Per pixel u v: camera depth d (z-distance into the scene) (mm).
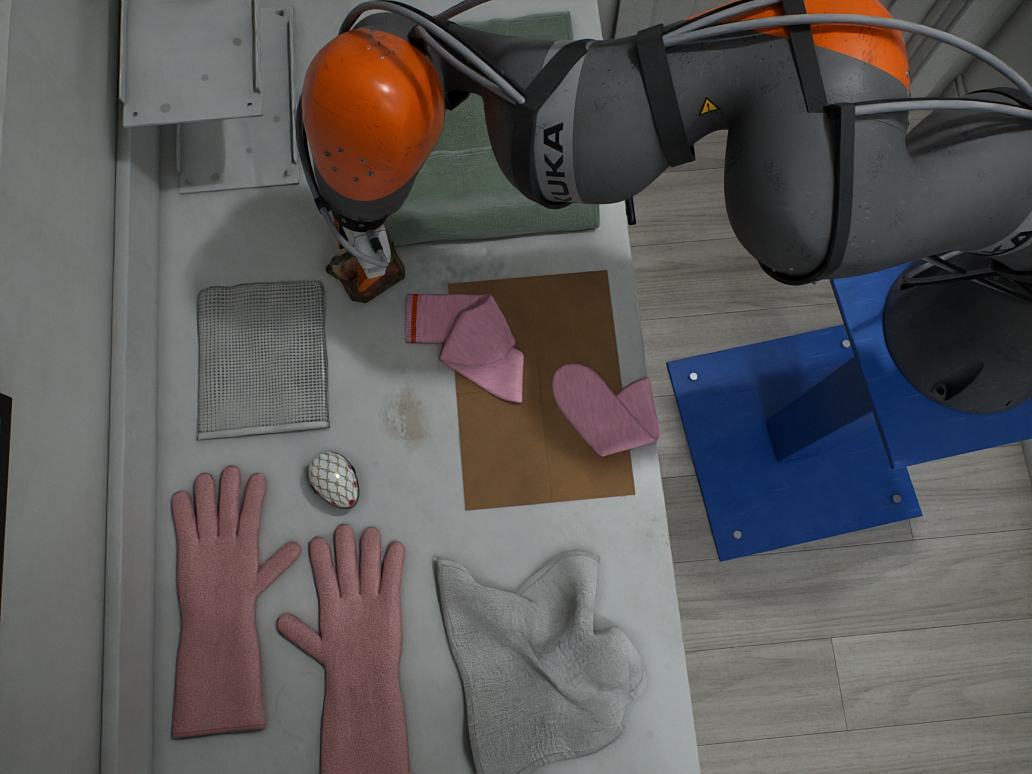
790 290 2059
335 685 970
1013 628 1867
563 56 682
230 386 1070
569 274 1107
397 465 1046
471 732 948
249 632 986
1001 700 1830
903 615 1873
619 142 678
